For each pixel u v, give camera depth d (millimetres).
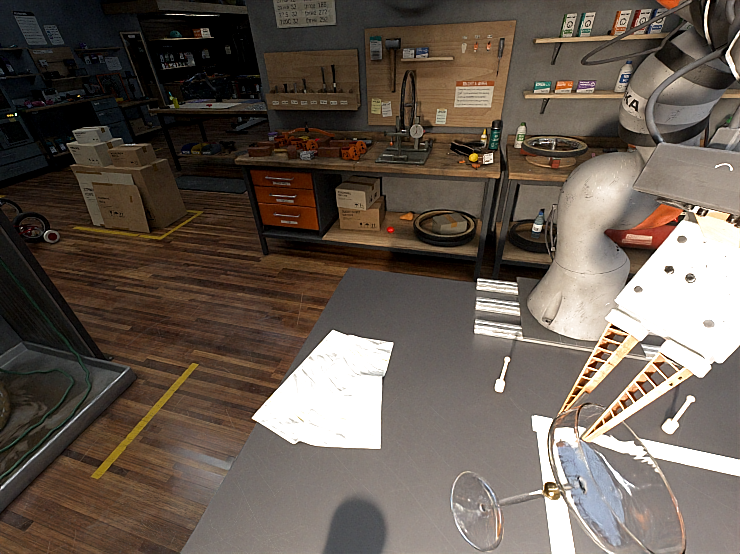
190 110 4565
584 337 899
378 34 2445
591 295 860
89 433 1746
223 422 1764
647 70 586
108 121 6137
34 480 1567
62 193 4669
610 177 729
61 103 5414
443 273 2756
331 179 2892
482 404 805
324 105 2743
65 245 3429
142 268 3014
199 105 4875
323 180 2740
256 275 2848
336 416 795
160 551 1327
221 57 9276
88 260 3168
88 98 5788
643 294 288
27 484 1544
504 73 2367
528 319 978
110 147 3458
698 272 266
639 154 725
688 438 719
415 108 2365
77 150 3449
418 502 644
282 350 2153
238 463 717
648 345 889
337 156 2521
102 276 2937
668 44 553
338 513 634
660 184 225
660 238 2255
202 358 2127
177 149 6333
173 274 2914
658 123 603
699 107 569
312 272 2848
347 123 2871
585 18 2011
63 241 3502
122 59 6788
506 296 1122
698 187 208
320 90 2738
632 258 2390
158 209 3559
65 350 2119
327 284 2702
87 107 5899
